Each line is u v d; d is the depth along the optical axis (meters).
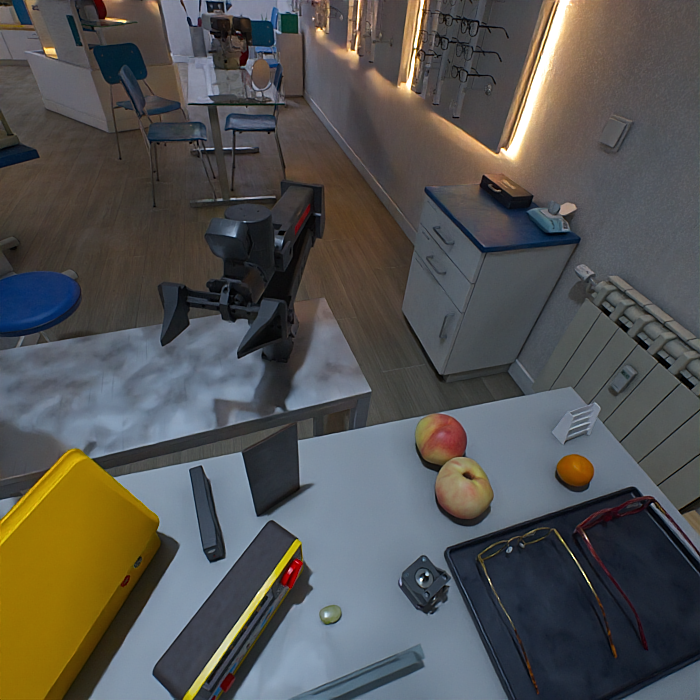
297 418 0.739
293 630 0.477
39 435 0.647
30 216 2.802
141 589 0.498
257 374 0.769
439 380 1.937
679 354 1.124
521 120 1.681
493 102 1.701
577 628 0.493
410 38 2.411
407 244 2.851
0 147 1.782
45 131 4.008
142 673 0.441
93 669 0.441
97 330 2.035
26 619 0.351
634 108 1.221
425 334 1.931
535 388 1.699
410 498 0.604
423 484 0.621
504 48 1.591
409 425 0.699
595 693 0.450
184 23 6.395
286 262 0.623
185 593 0.497
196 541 0.542
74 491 0.390
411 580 0.491
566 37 1.414
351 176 3.673
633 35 1.192
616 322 1.299
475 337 1.717
